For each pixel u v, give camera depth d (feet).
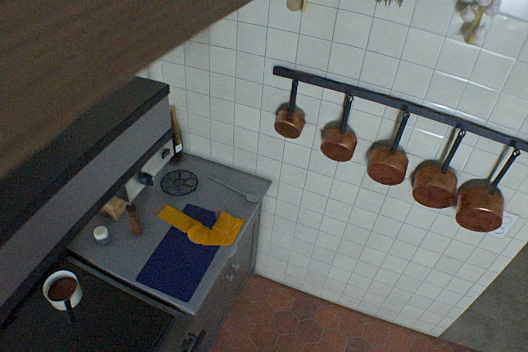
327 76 4.687
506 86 3.768
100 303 4.407
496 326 7.416
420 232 5.671
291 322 7.475
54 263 4.774
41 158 1.883
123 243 5.126
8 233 1.659
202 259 5.028
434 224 5.457
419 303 6.772
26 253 1.829
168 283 4.712
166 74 5.715
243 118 5.678
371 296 7.210
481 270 5.622
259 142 5.855
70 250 4.961
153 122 2.691
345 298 7.595
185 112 6.073
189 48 5.237
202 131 6.194
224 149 6.255
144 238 5.221
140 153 2.660
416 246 5.891
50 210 1.934
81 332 4.089
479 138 4.310
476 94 3.992
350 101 4.512
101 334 4.104
